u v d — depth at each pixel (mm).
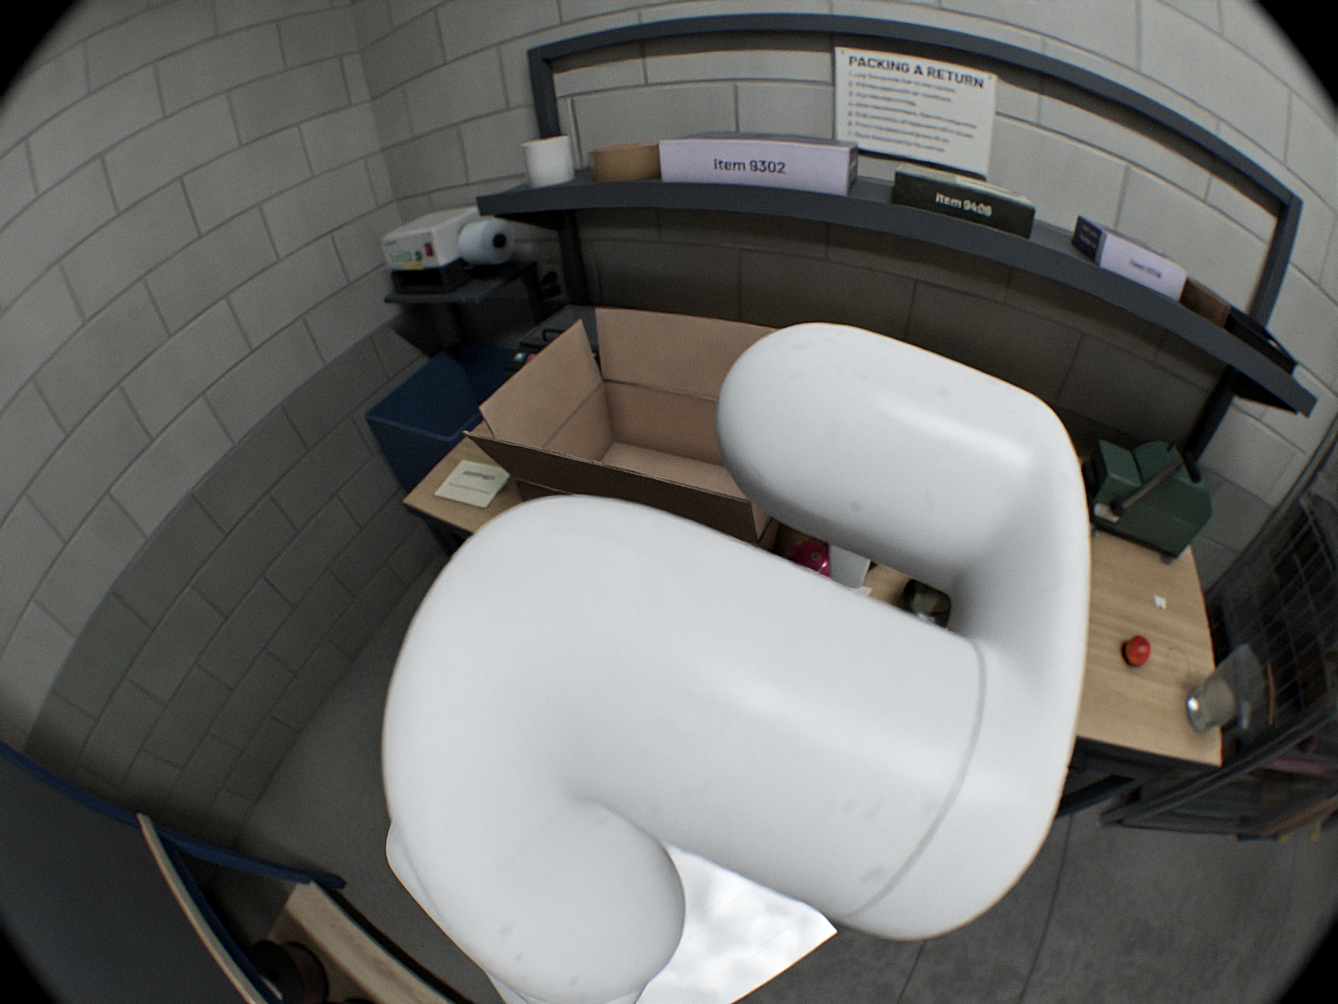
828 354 153
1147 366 690
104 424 650
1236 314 420
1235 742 759
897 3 460
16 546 411
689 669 95
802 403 153
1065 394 864
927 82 557
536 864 98
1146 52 244
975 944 857
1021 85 470
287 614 1384
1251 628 697
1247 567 737
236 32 448
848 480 150
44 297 359
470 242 1074
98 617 687
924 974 834
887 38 516
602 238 1151
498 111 942
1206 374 592
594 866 111
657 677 95
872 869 75
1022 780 71
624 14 660
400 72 889
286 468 1278
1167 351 636
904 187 585
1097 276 469
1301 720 315
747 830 85
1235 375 510
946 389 138
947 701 85
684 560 112
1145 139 384
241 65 542
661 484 550
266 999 331
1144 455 694
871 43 551
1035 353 847
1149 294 429
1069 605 92
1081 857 935
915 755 79
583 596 106
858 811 78
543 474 685
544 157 819
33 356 382
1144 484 703
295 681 1446
